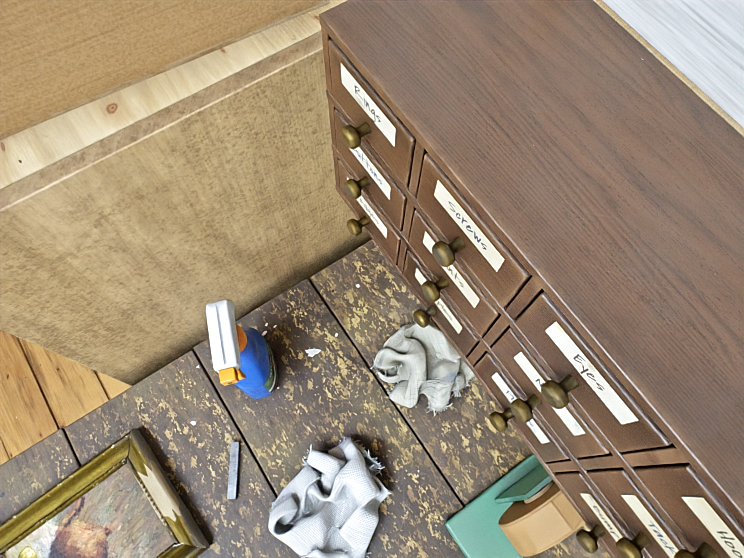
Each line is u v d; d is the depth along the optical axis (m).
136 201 0.486
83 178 0.428
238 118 0.477
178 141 0.457
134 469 0.699
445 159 0.322
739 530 0.263
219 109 0.455
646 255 0.301
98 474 0.697
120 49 0.417
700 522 0.291
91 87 0.431
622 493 0.359
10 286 0.479
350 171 0.493
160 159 0.461
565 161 0.323
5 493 0.700
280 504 0.667
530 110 0.336
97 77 0.426
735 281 0.296
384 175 0.421
